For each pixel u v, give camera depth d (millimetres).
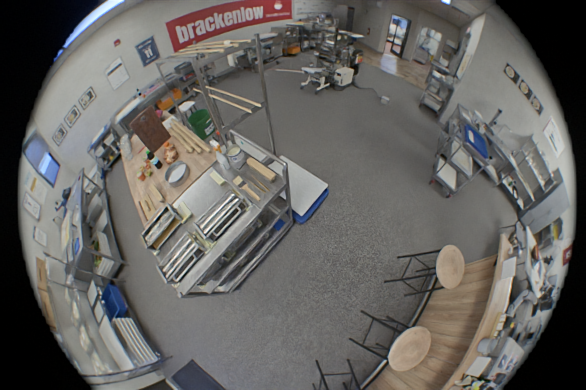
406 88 3365
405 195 1893
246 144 2017
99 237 1215
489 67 906
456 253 841
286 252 1620
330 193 1912
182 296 682
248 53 2967
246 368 1053
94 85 1042
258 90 3020
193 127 2041
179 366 940
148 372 645
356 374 1001
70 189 1004
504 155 1386
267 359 1119
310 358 1128
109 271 1184
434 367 504
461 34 1799
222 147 1937
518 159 1325
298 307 1377
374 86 3209
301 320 1317
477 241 1535
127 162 1198
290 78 3265
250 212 911
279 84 3121
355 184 1965
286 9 3169
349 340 1201
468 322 558
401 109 2798
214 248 817
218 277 1015
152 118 1018
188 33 2065
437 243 1591
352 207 1831
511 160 1301
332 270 1533
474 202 1826
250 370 1045
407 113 2747
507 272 402
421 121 2660
